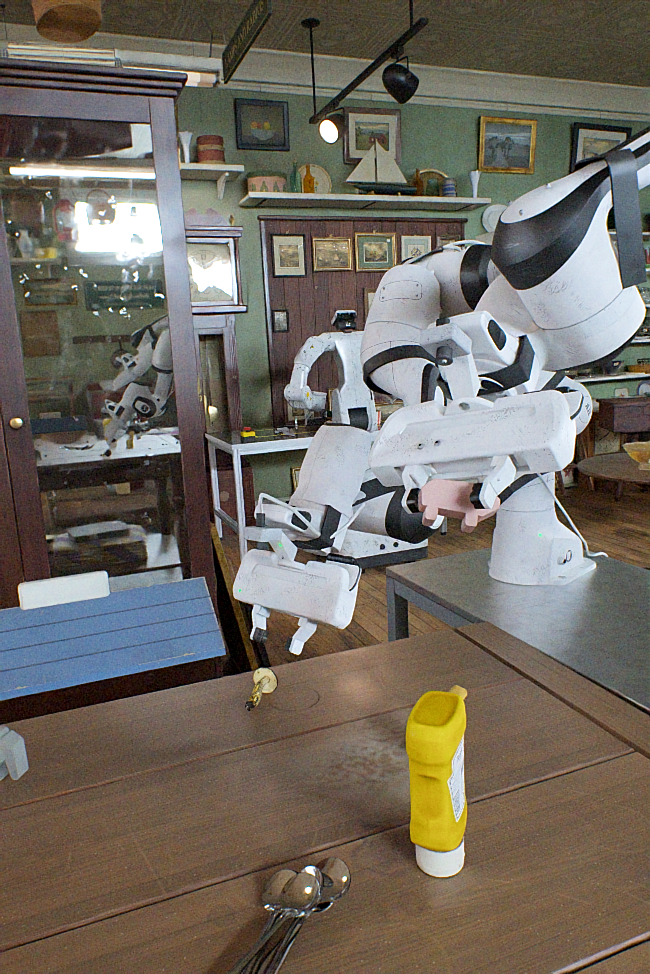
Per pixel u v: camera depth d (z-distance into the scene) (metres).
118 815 0.711
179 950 0.546
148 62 3.328
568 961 0.519
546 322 0.692
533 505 1.350
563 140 5.599
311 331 5.082
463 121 5.267
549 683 0.935
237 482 3.987
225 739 0.842
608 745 0.787
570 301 0.660
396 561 3.862
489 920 0.559
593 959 0.521
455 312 1.139
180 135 4.361
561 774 0.744
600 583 1.354
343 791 0.731
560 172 5.636
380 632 3.054
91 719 0.905
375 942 0.544
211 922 0.572
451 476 0.681
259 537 0.893
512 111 5.394
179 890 0.608
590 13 4.296
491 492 0.620
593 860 0.617
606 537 4.295
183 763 0.799
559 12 4.261
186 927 0.568
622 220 0.643
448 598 1.317
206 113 4.610
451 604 1.295
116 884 0.618
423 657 1.033
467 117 5.274
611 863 0.612
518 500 1.355
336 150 4.958
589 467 2.742
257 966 0.519
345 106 4.868
